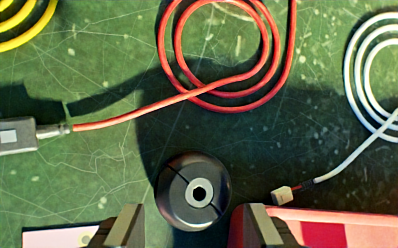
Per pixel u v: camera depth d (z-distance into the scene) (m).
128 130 0.184
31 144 0.162
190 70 0.195
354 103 0.228
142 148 0.186
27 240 0.167
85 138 0.177
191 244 0.195
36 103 0.170
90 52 0.178
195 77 0.194
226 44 0.203
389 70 0.242
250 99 0.207
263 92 0.210
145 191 0.187
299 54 0.218
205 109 0.198
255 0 0.206
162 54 0.187
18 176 0.167
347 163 0.224
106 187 0.180
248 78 0.207
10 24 0.164
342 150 0.228
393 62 0.243
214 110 0.197
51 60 0.172
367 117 0.235
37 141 0.164
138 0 0.186
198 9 0.197
